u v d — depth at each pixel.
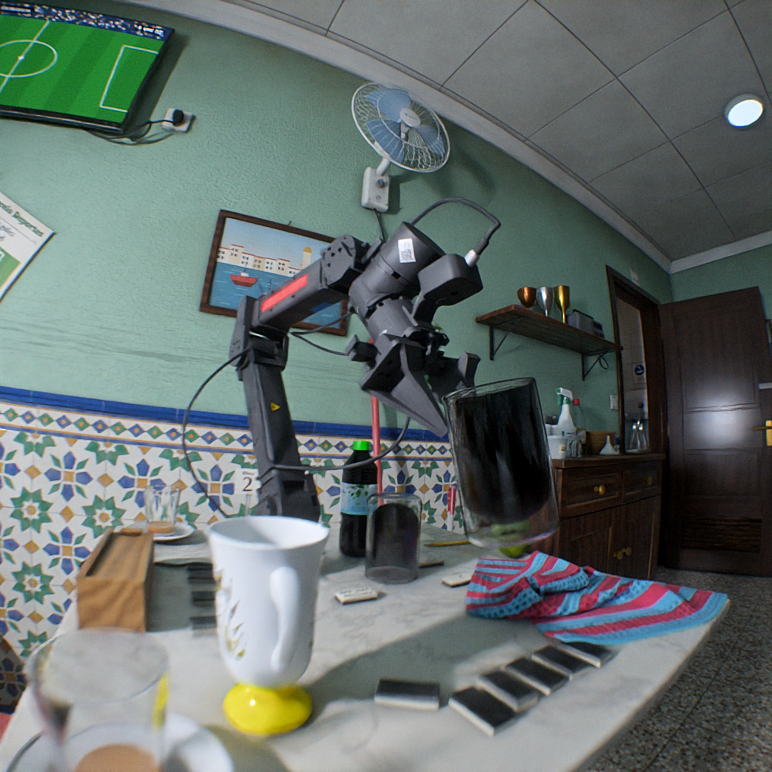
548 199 1.990
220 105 1.099
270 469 0.485
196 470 0.952
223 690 0.219
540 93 1.498
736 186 1.761
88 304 0.856
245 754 0.158
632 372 3.222
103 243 0.887
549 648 0.284
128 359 0.898
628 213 2.331
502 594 0.430
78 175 0.855
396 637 0.333
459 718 0.207
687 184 1.888
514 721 0.196
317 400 1.154
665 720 0.767
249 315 0.594
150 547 0.378
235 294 1.064
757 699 0.701
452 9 1.129
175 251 0.991
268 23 1.179
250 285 1.089
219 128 1.091
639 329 3.198
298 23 1.213
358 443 0.647
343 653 0.297
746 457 1.927
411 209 1.446
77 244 0.849
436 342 0.362
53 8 0.731
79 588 0.253
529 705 0.215
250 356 0.556
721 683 0.854
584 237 2.138
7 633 0.610
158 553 0.497
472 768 0.157
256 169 1.144
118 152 0.919
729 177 1.711
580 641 0.289
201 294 1.007
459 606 0.412
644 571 1.347
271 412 0.534
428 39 1.285
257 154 1.151
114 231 0.905
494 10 1.108
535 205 1.904
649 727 0.758
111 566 0.309
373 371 0.324
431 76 1.486
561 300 1.683
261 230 1.125
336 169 1.299
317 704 0.219
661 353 2.567
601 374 1.996
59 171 0.825
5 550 0.659
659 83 1.261
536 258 1.819
